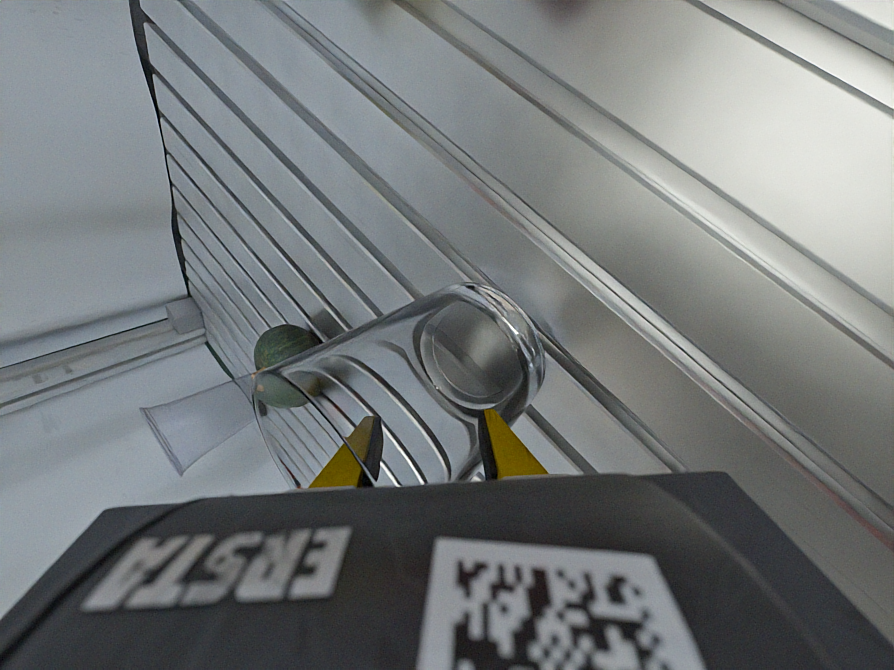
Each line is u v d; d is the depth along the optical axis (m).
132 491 0.431
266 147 0.243
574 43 0.109
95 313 0.449
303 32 0.190
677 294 0.118
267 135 0.235
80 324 0.453
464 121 0.142
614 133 0.121
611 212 0.121
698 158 0.101
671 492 0.052
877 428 0.099
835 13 0.078
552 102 0.130
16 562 0.359
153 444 0.456
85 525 0.397
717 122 0.096
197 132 0.300
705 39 0.091
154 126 0.346
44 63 0.276
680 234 0.111
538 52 0.116
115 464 0.428
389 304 0.221
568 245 0.146
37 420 0.436
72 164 0.323
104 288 0.442
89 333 0.491
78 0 0.270
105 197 0.361
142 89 0.326
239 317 0.418
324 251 0.257
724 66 0.091
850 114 0.081
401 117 0.169
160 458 0.457
